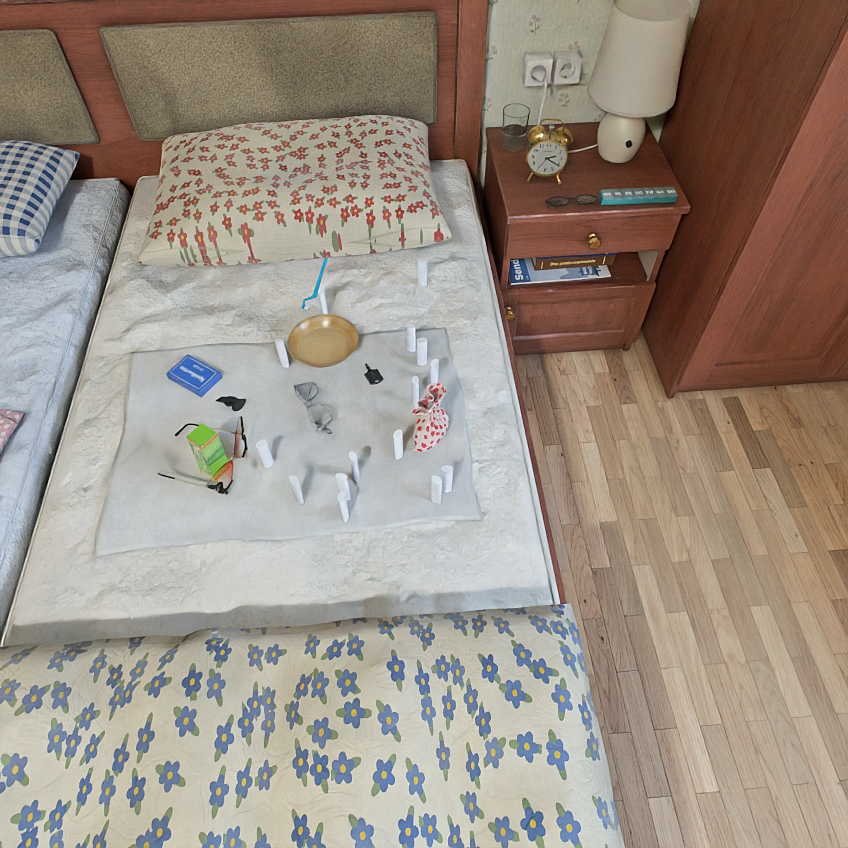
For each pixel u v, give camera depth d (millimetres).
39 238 1513
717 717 1459
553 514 1758
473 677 851
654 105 1557
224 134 1564
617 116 1650
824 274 1594
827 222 1467
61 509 1187
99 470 1233
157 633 1051
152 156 1801
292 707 825
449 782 785
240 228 1435
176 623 1060
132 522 1161
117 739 811
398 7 1552
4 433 1250
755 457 1857
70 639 1049
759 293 1635
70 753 801
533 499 1199
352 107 1705
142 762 786
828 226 1476
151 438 1267
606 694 1490
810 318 1716
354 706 808
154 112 1686
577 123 1849
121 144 1767
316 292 1410
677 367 1897
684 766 1403
